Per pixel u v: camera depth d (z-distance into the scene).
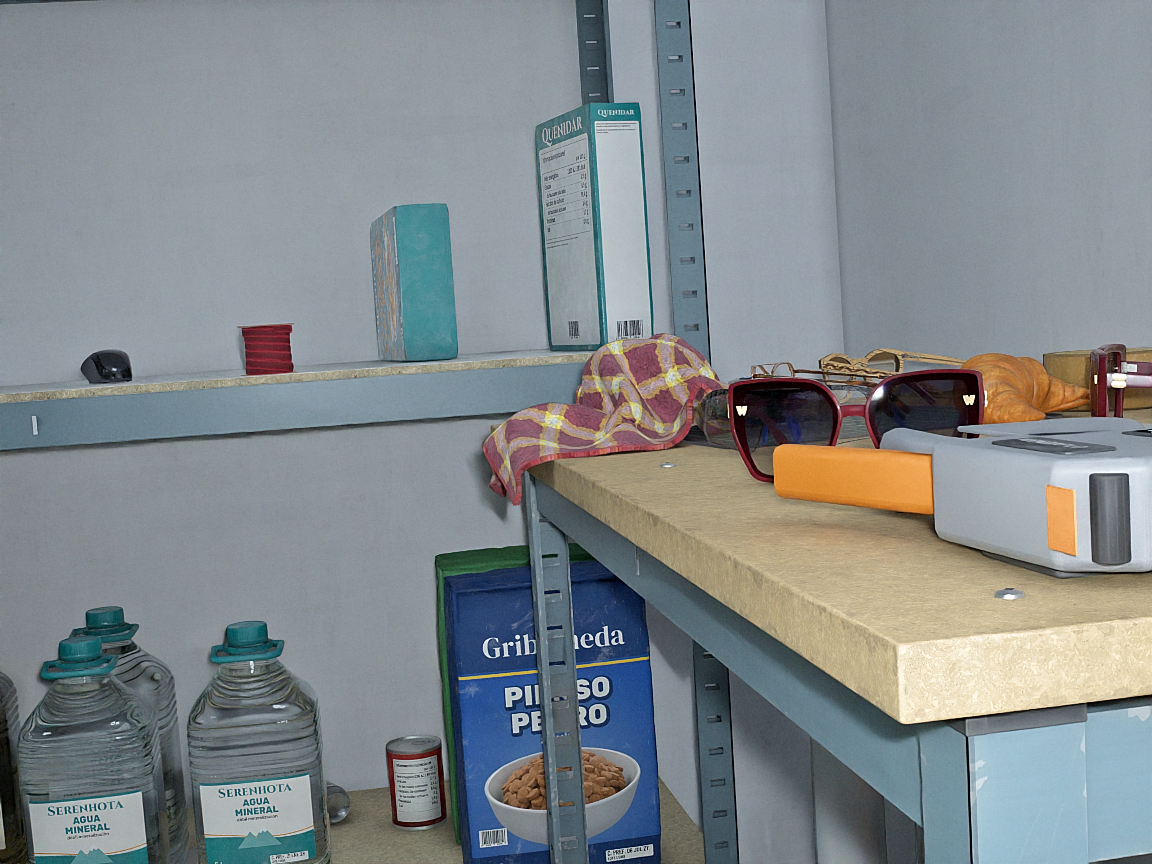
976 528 0.557
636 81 2.186
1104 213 1.474
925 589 0.515
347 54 2.115
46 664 1.664
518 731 1.706
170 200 2.088
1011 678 0.442
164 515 2.114
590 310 1.758
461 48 2.141
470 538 2.188
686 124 1.665
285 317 2.124
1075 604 0.473
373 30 2.119
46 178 2.058
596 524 1.148
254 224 2.109
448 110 2.144
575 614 1.716
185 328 2.102
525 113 2.162
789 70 2.222
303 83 2.108
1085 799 0.470
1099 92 1.464
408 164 2.139
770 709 2.281
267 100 2.101
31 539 2.086
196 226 2.096
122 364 1.739
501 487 1.302
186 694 2.135
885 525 0.669
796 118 2.229
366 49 2.119
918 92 1.907
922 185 1.918
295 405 1.618
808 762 2.296
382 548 2.168
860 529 0.662
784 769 2.291
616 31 2.176
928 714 0.438
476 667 1.693
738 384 0.859
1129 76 1.407
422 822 1.954
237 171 2.101
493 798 1.705
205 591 2.130
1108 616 0.453
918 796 0.523
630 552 1.020
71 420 1.581
